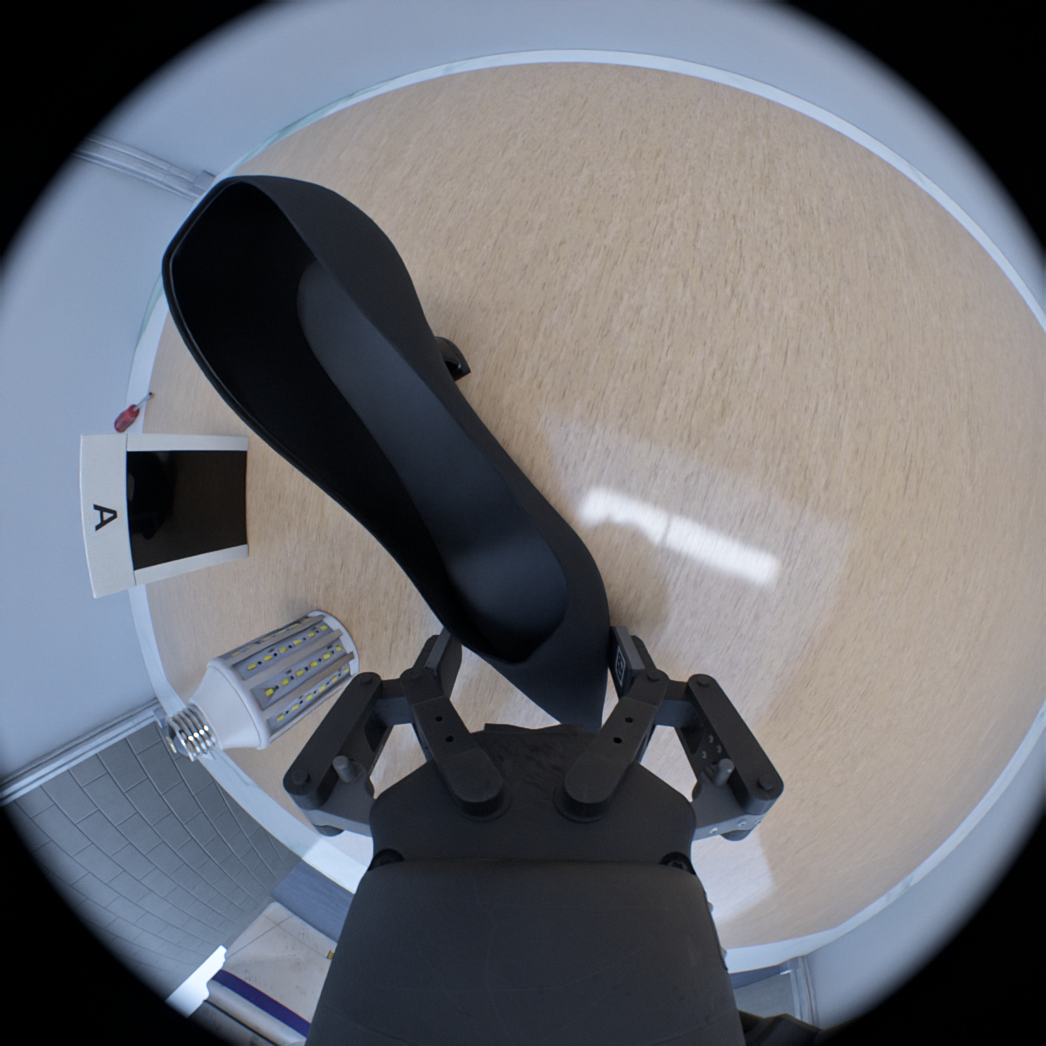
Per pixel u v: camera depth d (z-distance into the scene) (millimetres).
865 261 90
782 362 122
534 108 116
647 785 68
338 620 207
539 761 79
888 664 122
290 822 338
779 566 138
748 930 177
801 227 99
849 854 134
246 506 219
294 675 154
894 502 114
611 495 154
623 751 75
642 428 146
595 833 56
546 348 150
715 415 136
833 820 139
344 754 77
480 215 143
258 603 232
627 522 154
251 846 1415
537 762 79
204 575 258
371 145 146
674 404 140
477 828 58
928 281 71
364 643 204
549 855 51
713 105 84
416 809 62
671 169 111
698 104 87
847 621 130
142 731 735
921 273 72
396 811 60
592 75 96
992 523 82
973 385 74
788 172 88
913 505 109
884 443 111
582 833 56
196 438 160
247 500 217
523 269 145
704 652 153
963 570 97
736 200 107
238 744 112
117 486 105
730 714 87
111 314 208
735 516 141
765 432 131
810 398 121
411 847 51
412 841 53
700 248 121
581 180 126
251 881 1300
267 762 297
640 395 143
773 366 124
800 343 117
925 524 107
